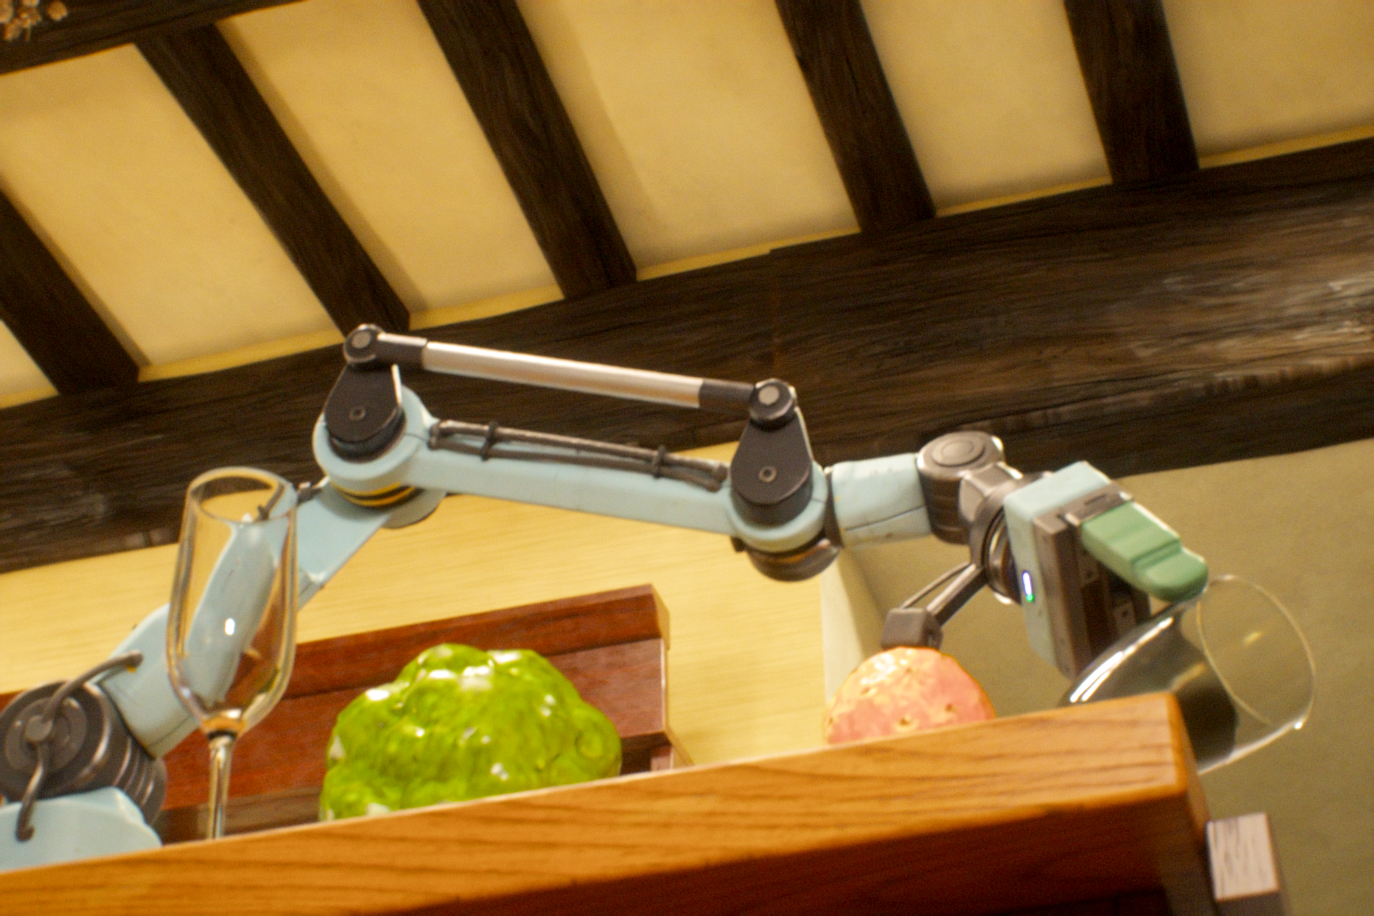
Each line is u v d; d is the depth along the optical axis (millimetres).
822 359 3720
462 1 3417
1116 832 1030
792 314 3777
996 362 3633
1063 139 3723
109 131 3662
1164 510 3776
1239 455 3649
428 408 3888
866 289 3761
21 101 3606
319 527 1578
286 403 3967
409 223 3843
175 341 4063
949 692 1185
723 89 3623
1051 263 3695
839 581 3708
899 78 3612
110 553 3933
